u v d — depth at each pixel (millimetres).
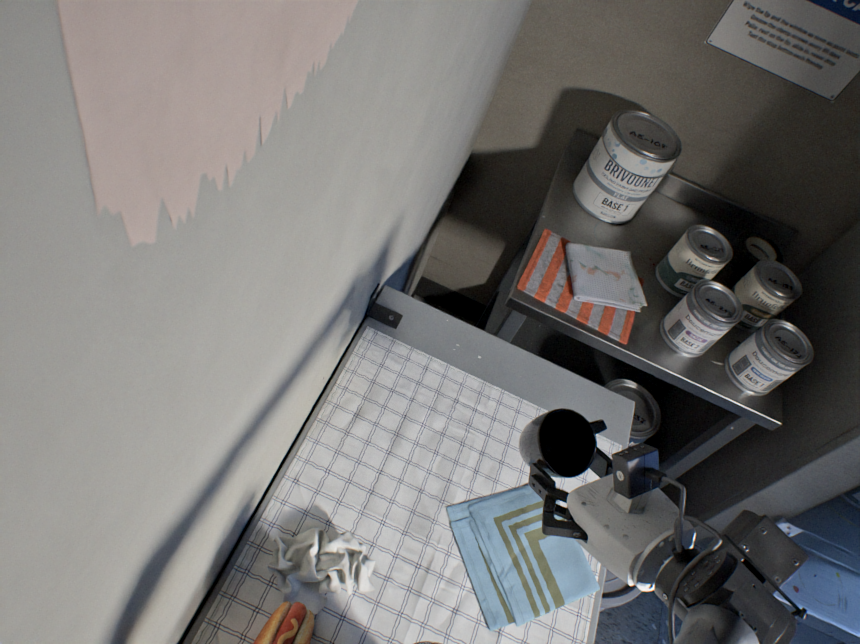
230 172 272
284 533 800
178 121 213
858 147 1421
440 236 2026
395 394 955
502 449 950
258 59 249
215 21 207
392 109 529
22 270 172
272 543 789
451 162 1306
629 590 1453
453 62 732
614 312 1344
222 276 321
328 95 353
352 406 925
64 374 217
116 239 210
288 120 311
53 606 303
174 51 193
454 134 1110
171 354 302
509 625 808
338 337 846
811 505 1351
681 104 1482
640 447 653
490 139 1716
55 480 246
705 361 1338
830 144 1436
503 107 1637
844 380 1273
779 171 1518
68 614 327
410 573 813
